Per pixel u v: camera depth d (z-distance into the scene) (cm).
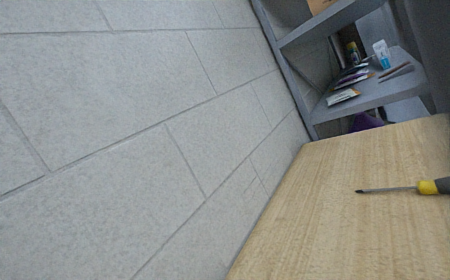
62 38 32.0
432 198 35.6
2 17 27.4
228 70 62.8
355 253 33.3
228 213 47.7
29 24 29.4
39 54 29.3
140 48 41.9
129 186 33.5
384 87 81.8
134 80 39.1
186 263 37.2
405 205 36.9
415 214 34.4
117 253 30.0
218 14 66.9
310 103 111.7
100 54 35.6
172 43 48.7
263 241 45.9
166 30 48.4
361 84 104.5
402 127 61.5
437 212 32.9
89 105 32.3
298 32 79.9
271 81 83.0
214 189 46.5
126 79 37.9
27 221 24.3
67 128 29.5
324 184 54.3
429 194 36.6
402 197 38.8
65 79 30.9
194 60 52.8
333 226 40.3
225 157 51.9
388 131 63.3
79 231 27.5
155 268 33.2
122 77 37.5
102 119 33.2
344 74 150.5
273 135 72.7
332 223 41.1
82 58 33.4
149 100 40.3
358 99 83.8
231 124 57.1
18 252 23.2
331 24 100.4
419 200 36.5
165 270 34.2
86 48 34.2
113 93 35.5
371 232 35.3
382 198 40.8
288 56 105.5
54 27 31.6
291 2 137.3
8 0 28.3
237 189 52.0
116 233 30.5
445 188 34.2
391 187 42.3
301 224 45.0
